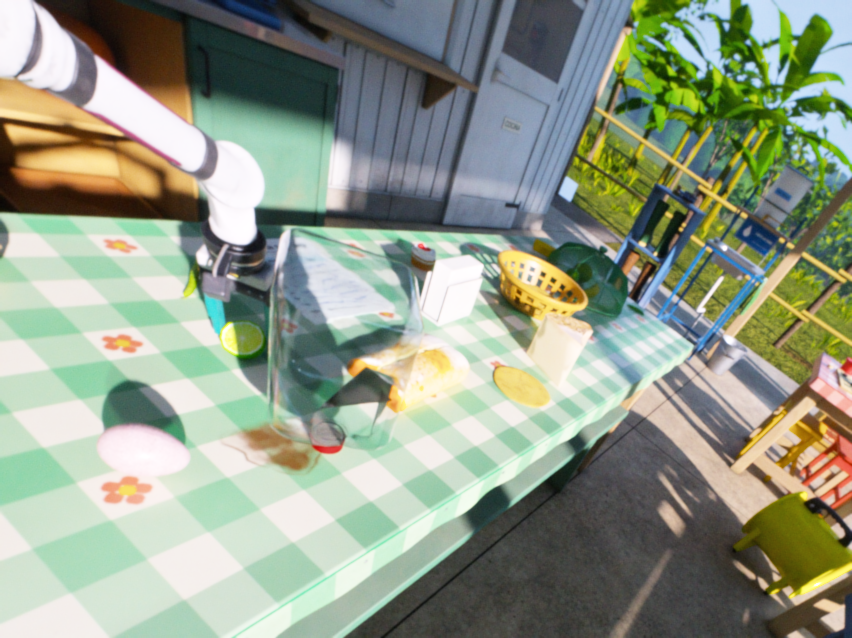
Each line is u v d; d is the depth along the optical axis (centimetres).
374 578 88.5
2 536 41.3
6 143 165.9
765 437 276.7
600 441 205.9
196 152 43.5
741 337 562.4
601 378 120.4
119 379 57.2
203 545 48.4
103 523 45.6
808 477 292.1
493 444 81.6
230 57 153.0
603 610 168.1
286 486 57.5
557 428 94.5
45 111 134.8
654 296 509.0
